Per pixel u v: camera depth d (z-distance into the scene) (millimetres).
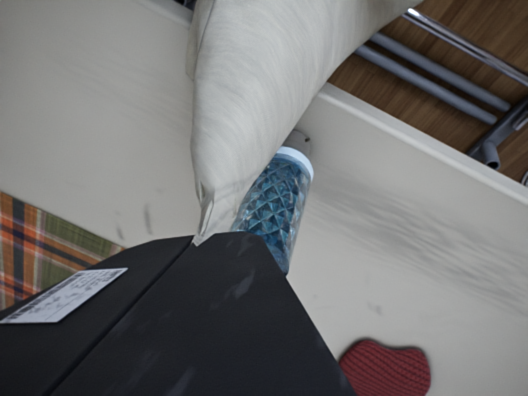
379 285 327
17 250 416
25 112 295
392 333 364
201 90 129
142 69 250
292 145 235
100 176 320
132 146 292
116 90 264
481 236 272
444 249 287
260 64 125
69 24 242
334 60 181
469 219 266
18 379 51
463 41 845
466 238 276
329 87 240
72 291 75
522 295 298
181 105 260
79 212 355
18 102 290
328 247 313
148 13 226
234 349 50
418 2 353
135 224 348
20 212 372
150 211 333
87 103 277
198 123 120
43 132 304
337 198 280
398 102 1023
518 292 297
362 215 284
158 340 54
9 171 342
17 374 52
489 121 977
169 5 228
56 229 376
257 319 56
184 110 262
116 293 71
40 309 70
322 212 291
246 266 74
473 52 852
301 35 142
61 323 64
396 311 343
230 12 140
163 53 240
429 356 374
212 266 77
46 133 303
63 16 239
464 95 975
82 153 308
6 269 447
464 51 859
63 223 368
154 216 336
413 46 930
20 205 365
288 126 136
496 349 345
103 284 76
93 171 318
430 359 376
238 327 55
